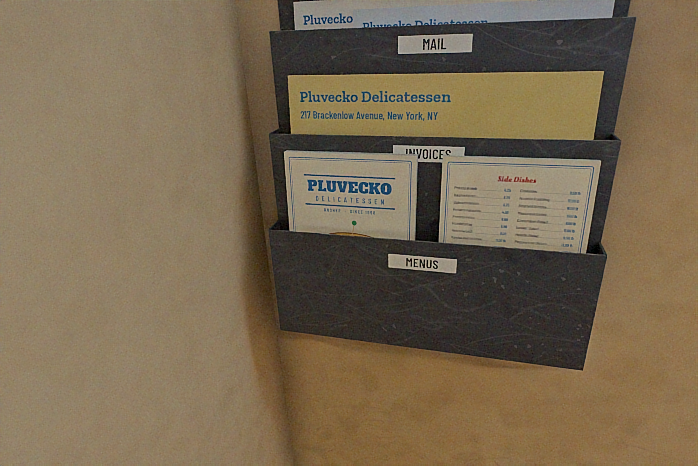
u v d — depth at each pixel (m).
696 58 0.422
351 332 0.541
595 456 0.631
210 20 0.464
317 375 0.702
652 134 0.456
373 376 0.675
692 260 0.495
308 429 0.756
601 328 0.553
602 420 0.605
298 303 0.544
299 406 0.740
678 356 0.542
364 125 0.481
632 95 0.447
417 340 0.521
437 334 0.511
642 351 0.551
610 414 0.598
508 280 0.463
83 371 0.340
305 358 0.695
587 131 0.429
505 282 0.465
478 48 0.436
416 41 0.447
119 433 0.381
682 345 0.536
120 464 0.384
